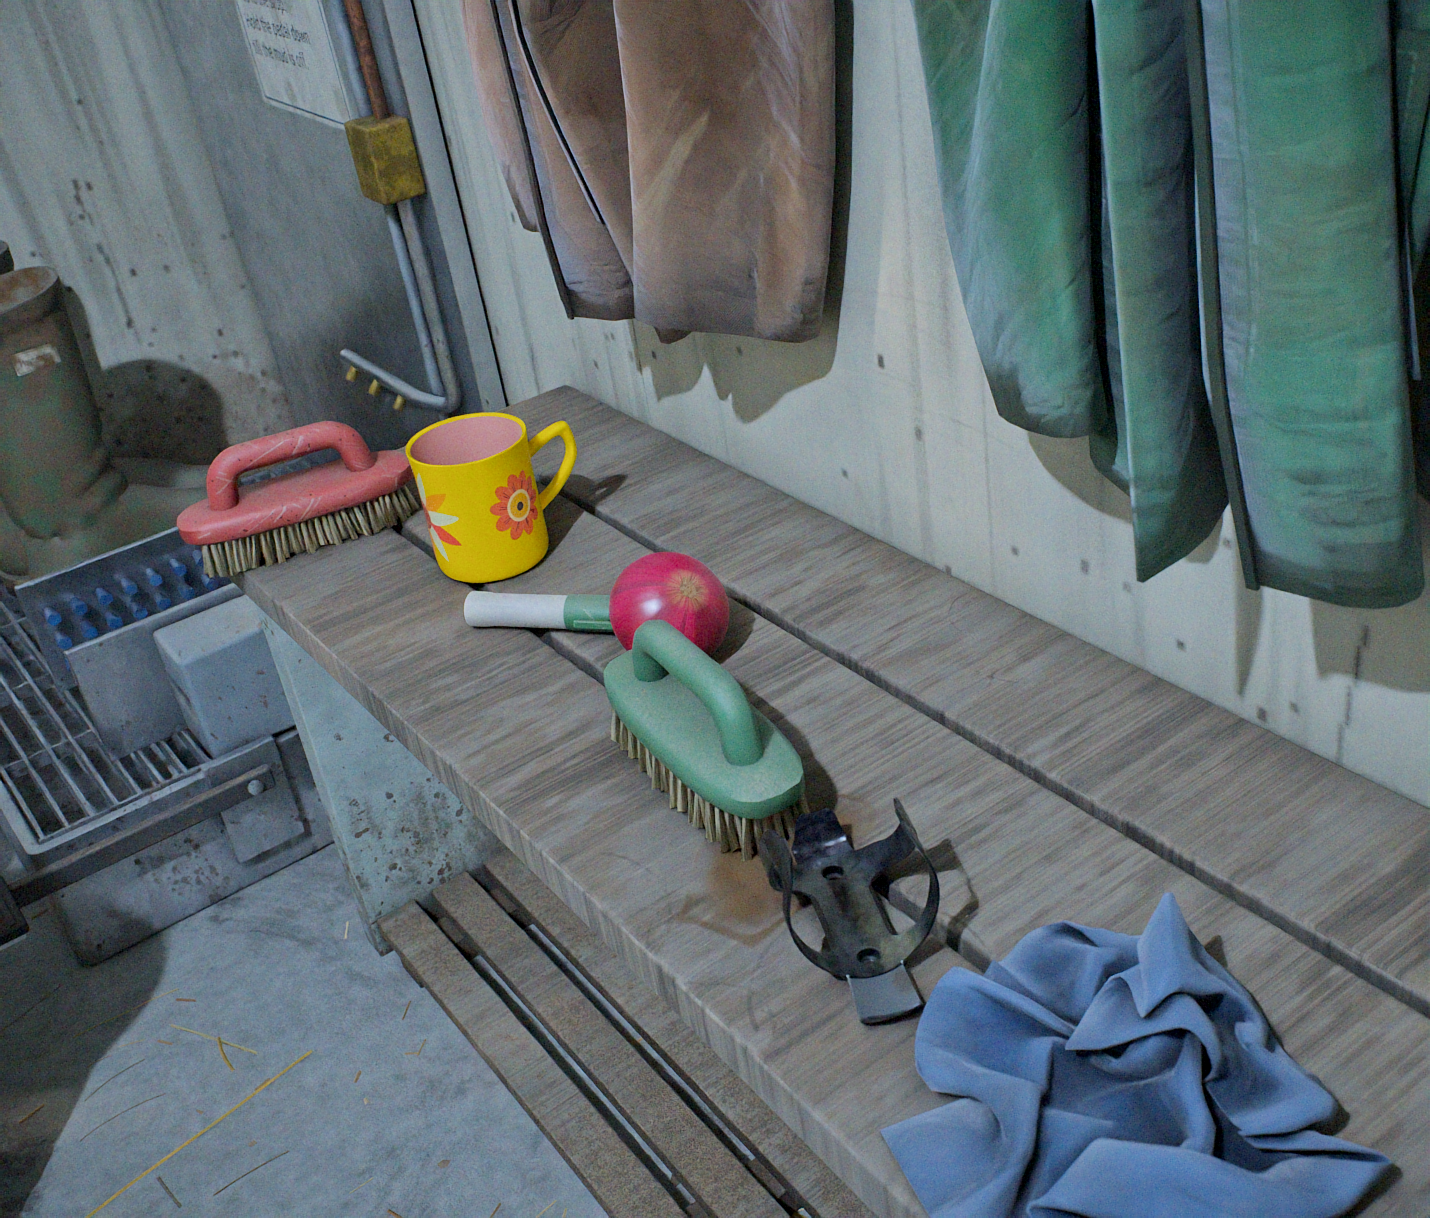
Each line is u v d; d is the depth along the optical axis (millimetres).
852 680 983
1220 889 799
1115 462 826
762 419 1207
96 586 1690
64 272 1947
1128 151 655
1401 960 734
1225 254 660
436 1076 1364
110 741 1570
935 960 768
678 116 995
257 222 1932
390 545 1225
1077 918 780
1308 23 597
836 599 1069
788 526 1167
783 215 1011
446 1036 1402
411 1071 1373
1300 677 858
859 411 1096
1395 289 638
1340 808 826
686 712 891
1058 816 847
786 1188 1180
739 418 1235
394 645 1094
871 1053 724
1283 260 643
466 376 1585
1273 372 667
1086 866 811
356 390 1888
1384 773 839
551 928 1436
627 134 1054
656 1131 1225
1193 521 757
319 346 1934
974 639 1004
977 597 1047
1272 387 670
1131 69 642
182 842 1555
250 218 1948
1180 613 914
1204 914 772
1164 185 674
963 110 837
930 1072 692
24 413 1660
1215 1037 669
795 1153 1190
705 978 778
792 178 991
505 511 1125
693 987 774
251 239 1980
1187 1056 658
